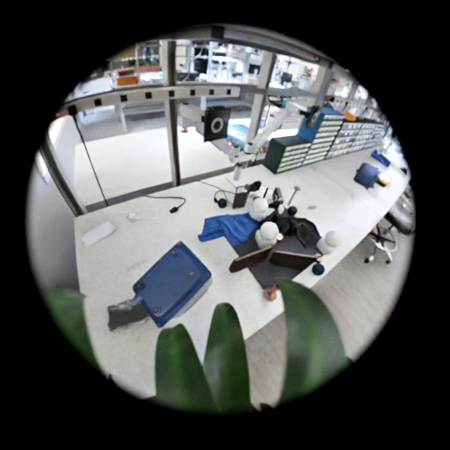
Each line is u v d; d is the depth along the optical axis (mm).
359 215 1117
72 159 2074
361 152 1987
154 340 547
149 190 1093
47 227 961
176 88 663
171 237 836
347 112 1472
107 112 4231
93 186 1020
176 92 675
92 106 545
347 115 1411
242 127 1929
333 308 1471
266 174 1309
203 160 1345
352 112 5680
